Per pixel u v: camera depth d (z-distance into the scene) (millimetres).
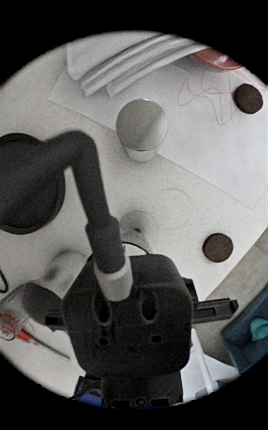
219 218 289
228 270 308
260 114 251
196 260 306
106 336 57
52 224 304
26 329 357
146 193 286
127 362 60
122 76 213
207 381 886
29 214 285
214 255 290
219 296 1318
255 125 255
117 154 276
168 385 83
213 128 260
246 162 268
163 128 177
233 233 293
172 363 60
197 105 254
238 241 296
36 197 279
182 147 269
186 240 299
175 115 259
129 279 50
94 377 288
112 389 83
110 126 267
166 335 56
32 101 262
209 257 291
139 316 55
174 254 305
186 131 264
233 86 244
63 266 258
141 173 280
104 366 60
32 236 310
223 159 269
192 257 305
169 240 301
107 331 56
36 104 263
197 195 283
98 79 221
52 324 141
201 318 129
